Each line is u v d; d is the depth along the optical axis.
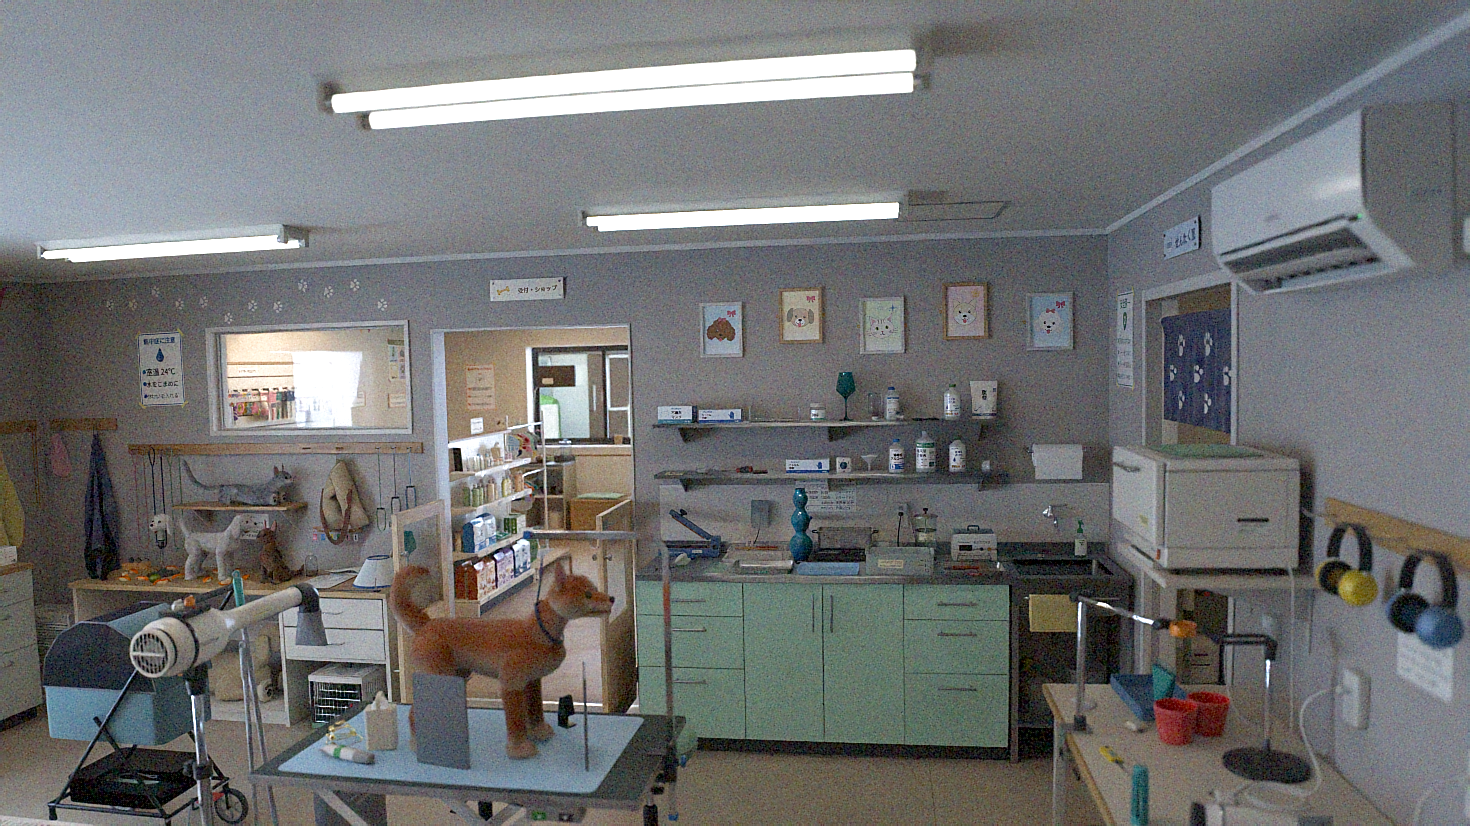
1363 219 1.658
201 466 5.378
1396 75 1.917
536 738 2.783
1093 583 4.118
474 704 5.174
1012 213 4.056
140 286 5.376
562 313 4.988
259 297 5.258
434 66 1.893
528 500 8.499
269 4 1.548
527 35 1.753
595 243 4.773
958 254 4.660
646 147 2.699
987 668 4.225
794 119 2.422
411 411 5.145
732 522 4.912
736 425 4.667
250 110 2.175
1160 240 3.680
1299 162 1.889
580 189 3.312
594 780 2.511
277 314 5.246
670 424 4.718
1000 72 2.042
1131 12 1.680
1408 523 1.891
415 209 3.617
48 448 5.540
